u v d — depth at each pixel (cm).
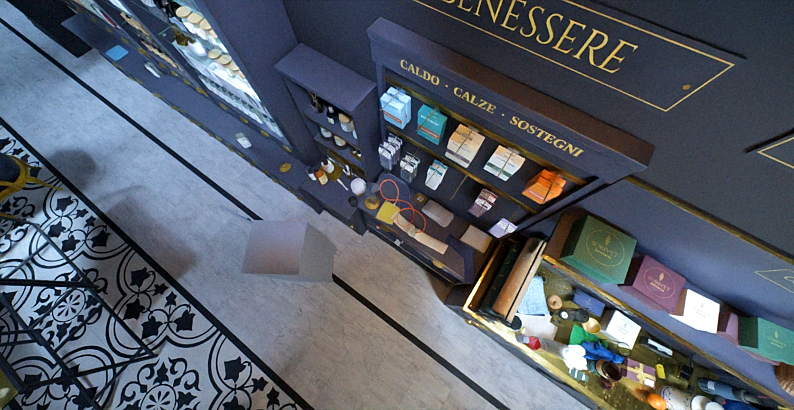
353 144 158.5
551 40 69.0
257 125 213.4
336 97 125.9
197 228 286.2
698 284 106.2
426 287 262.4
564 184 105.7
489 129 106.2
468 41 83.8
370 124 147.3
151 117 341.2
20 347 245.2
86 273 269.5
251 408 227.0
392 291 261.2
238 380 234.6
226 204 296.3
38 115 343.6
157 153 321.3
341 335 247.2
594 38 63.2
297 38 139.6
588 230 105.9
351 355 241.1
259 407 227.2
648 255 110.0
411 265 270.3
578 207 112.1
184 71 213.0
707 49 53.6
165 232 284.8
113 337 247.8
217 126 241.2
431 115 112.7
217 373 236.6
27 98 354.1
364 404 227.5
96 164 316.2
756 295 93.7
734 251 85.1
